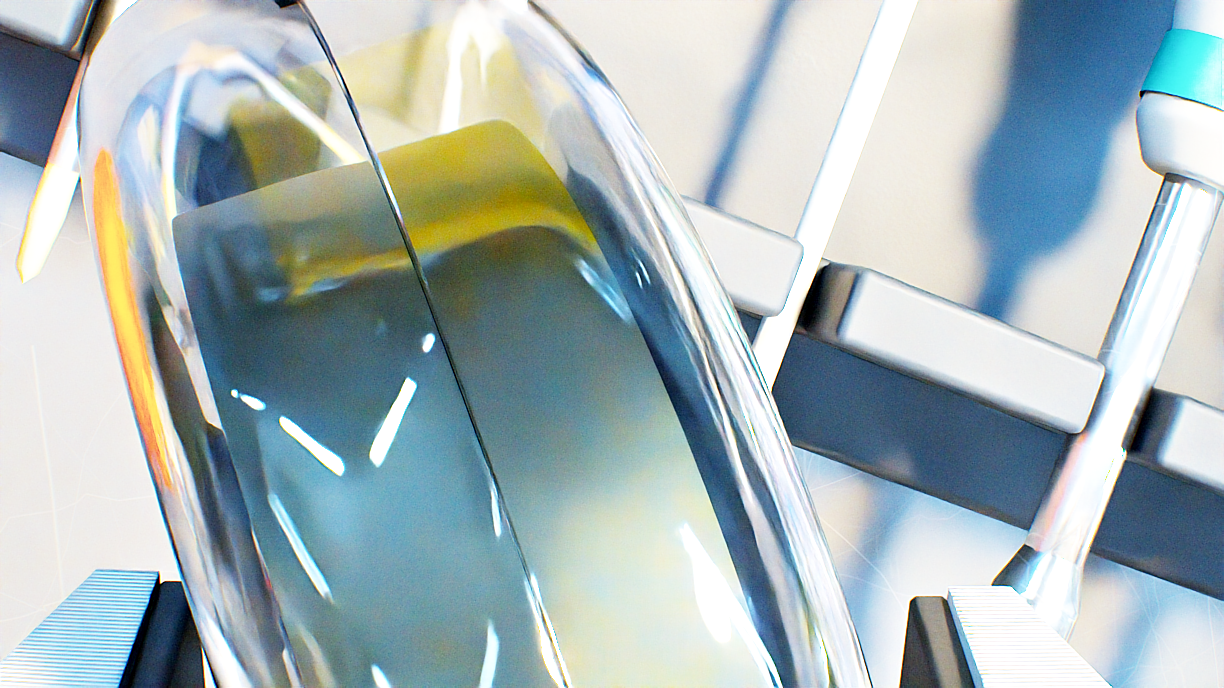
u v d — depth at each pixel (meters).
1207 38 0.255
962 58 0.291
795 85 0.287
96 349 0.277
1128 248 0.299
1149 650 0.312
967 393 0.255
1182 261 0.260
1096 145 0.297
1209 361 0.303
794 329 0.265
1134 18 0.296
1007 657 0.097
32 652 0.094
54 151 0.240
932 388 0.295
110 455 0.278
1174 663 0.313
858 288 0.250
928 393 0.295
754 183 0.287
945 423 0.295
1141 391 0.261
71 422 0.277
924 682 0.099
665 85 0.283
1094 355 0.299
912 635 0.103
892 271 0.292
